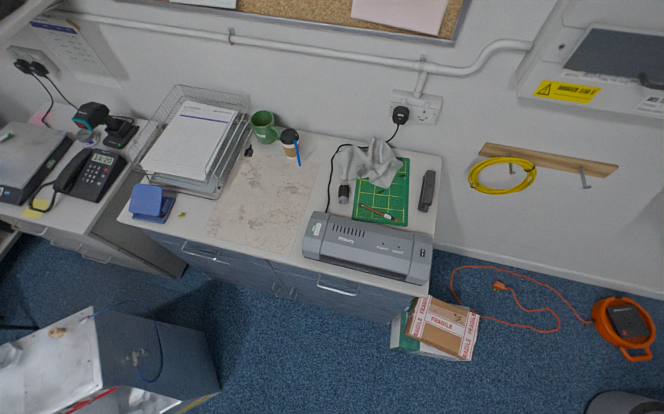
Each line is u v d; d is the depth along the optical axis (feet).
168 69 3.515
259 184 3.405
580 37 1.887
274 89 3.368
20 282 5.815
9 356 2.798
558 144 3.044
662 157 2.870
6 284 5.803
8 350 2.809
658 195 3.302
